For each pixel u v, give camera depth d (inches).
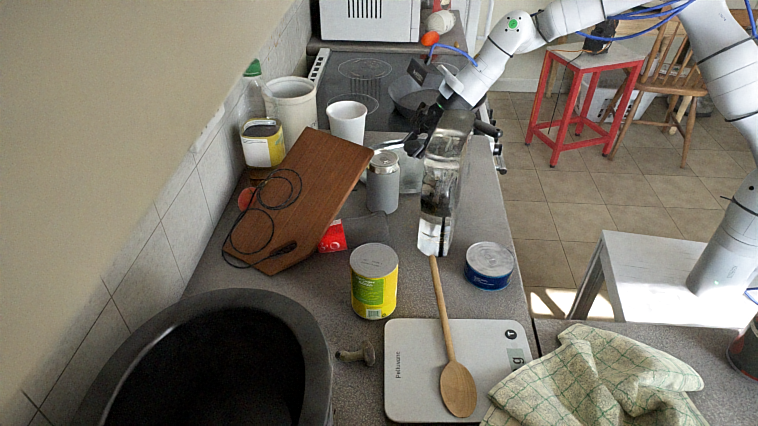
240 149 42.03
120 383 19.31
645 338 29.56
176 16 5.57
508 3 125.23
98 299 22.85
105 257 4.43
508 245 36.00
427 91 57.19
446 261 34.61
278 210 35.14
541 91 106.99
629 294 40.79
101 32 4.22
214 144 36.14
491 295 32.14
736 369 27.78
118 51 4.48
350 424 25.13
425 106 43.16
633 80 100.32
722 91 33.81
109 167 4.42
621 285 41.59
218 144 36.93
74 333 21.24
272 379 24.70
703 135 121.02
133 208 4.86
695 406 26.11
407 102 54.86
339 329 29.85
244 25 7.92
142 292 26.81
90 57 4.09
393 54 66.84
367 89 57.91
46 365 19.61
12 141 3.31
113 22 4.38
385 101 55.44
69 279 3.95
